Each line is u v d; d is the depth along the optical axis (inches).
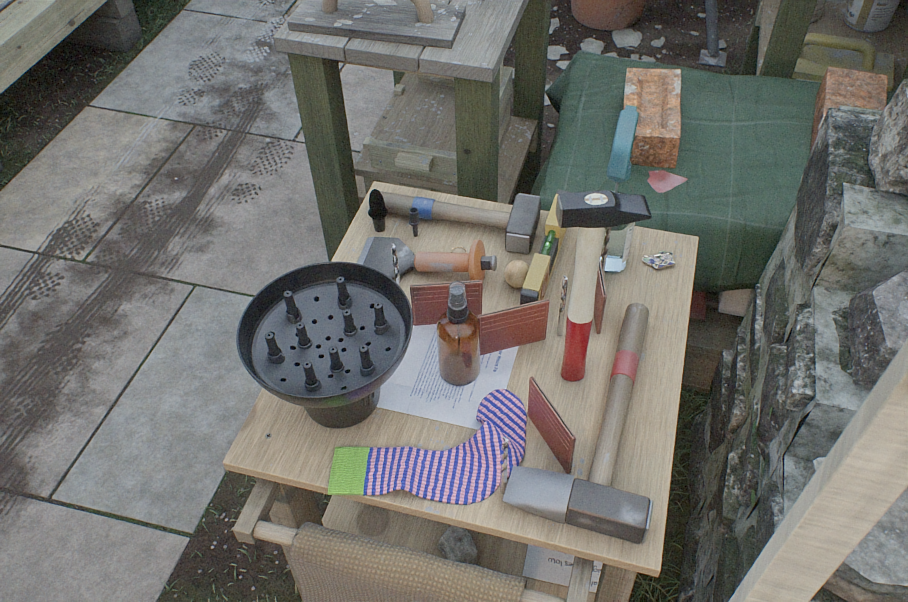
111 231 81.73
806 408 36.45
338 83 58.33
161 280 77.11
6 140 91.66
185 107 95.71
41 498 62.33
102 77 99.56
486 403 42.54
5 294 76.08
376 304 39.03
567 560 53.01
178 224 82.21
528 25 69.94
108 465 63.97
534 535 37.85
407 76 74.74
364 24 53.53
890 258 37.73
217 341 72.13
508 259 49.85
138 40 105.09
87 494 62.34
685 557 54.80
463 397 42.99
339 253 50.32
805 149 60.12
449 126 69.64
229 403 67.70
